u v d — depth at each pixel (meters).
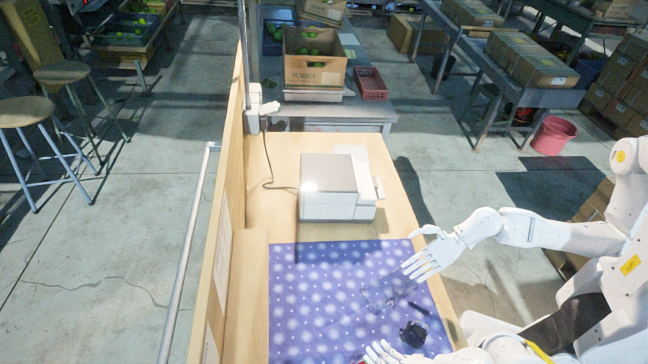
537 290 2.035
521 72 2.590
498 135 3.294
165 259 1.946
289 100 1.731
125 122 2.868
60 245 1.947
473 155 3.005
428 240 2.239
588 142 3.361
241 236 0.835
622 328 0.783
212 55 3.993
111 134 2.732
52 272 1.823
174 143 2.725
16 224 2.022
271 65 2.049
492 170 2.879
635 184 0.840
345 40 2.473
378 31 5.180
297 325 0.922
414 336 0.874
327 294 0.998
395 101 3.598
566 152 3.188
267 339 0.660
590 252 0.927
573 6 3.903
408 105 3.561
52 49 2.399
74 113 2.892
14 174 2.319
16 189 2.219
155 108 3.065
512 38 2.845
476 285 2.019
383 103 1.837
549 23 6.456
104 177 2.375
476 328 1.416
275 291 0.989
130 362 1.542
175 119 2.970
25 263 1.846
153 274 1.871
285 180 1.343
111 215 2.139
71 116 2.838
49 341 1.573
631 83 3.273
